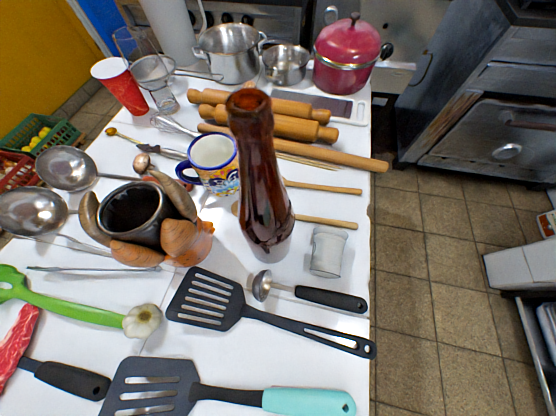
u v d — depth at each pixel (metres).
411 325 1.008
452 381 0.906
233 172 0.357
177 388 0.261
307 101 0.530
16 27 1.380
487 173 1.276
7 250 0.366
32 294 0.304
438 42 1.140
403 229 1.240
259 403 0.254
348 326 0.301
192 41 0.588
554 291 0.853
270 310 0.313
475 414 0.856
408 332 0.995
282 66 0.612
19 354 0.282
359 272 0.336
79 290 0.332
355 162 0.415
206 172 0.332
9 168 1.371
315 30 0.939
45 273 0.346
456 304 1.047
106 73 0.464
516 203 1.306
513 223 1.244
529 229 1.224
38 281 0.340
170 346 0.294
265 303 0.317
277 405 0.250
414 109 1.273
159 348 0.293
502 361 0.936
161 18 0.518
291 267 0.342
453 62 0.972
